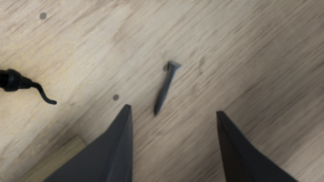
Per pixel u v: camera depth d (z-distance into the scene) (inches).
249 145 4.22
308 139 10.49
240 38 8.36
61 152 7.37
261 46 8.68
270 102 9.44
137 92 7.81
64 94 7.16
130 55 7.43
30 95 6.89
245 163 3.88
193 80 8.27
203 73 8.31
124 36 7.22
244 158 3.97
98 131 7.77
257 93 9.16
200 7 7.67
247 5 8.11
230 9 7.97
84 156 4.32
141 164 8.54
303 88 9.71
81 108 7.41
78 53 6.97
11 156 7.17
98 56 7.15
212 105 8.75
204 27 7.88
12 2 6.17
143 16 7.23
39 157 7.43
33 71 6.74
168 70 7.92
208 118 8.84
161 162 8.76
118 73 7.46
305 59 9.36
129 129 5.42
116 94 7.62
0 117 6.81
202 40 7.98
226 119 4.92
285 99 9.61
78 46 6.92
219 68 8.44
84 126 7.59
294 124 10.07
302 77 9.55
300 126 10.18
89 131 7.68
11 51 6.46
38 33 6.53
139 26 7.27
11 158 7.19
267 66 8.97
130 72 7.57
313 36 9.18
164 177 8.96
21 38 6.45
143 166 8.58
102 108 7.61
